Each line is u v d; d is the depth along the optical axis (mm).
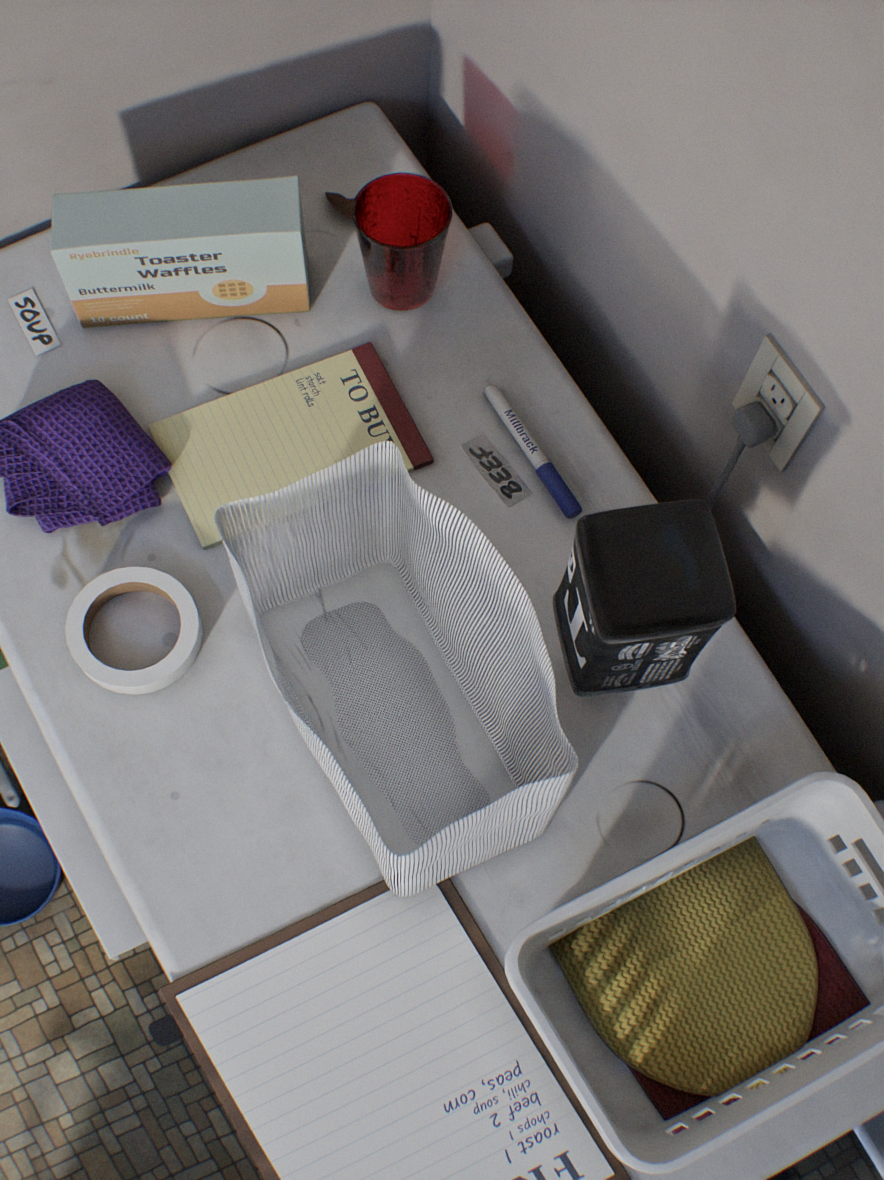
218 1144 1759
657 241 1081
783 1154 988
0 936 1844
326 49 1230
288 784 1077
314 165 1276
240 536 968
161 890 1046
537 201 1261
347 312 1221
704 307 1067
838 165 804
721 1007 1004
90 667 1079
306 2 1158
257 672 1107
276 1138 980
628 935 1021
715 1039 995
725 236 978
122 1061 1792
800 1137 993
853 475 983
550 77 1098
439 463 1173
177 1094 1780
